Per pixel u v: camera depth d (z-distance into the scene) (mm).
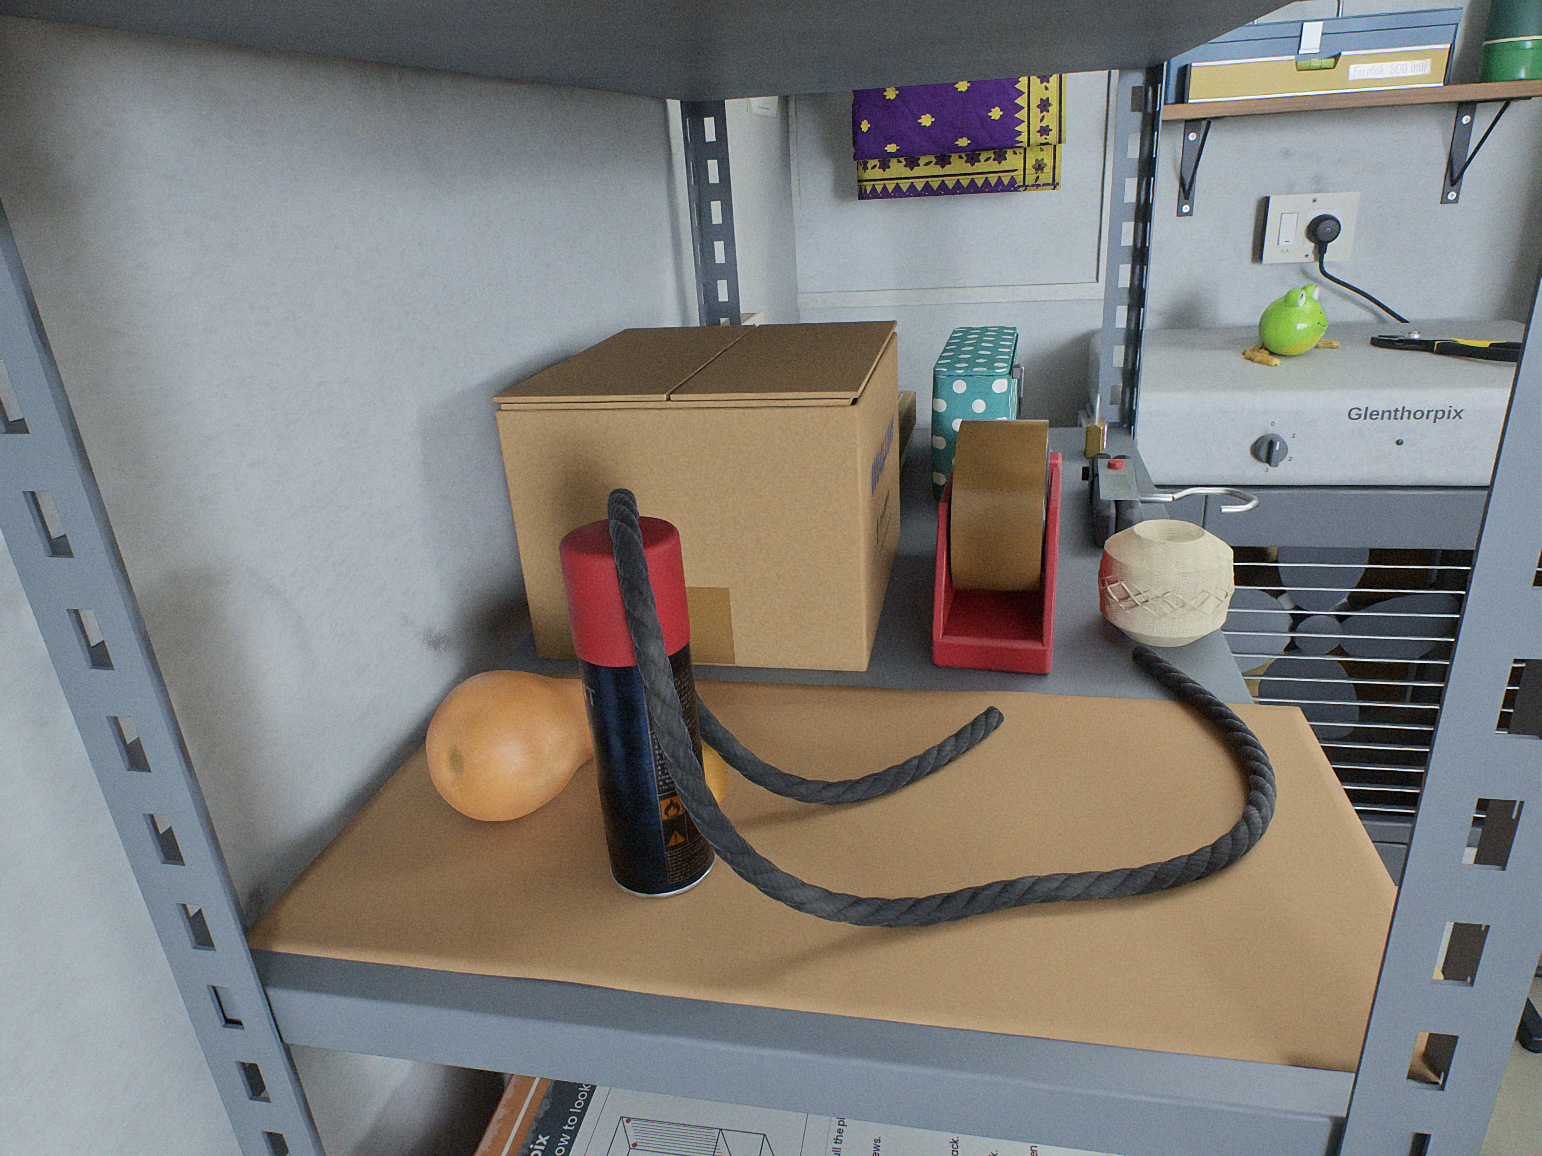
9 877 325
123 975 369
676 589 359
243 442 423
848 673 562
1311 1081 306
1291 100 1228
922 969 356
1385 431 1077
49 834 339
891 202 1543
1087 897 379
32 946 333
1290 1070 310
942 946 366
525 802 428
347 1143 504
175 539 389
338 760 490
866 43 524
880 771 471
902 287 1590
